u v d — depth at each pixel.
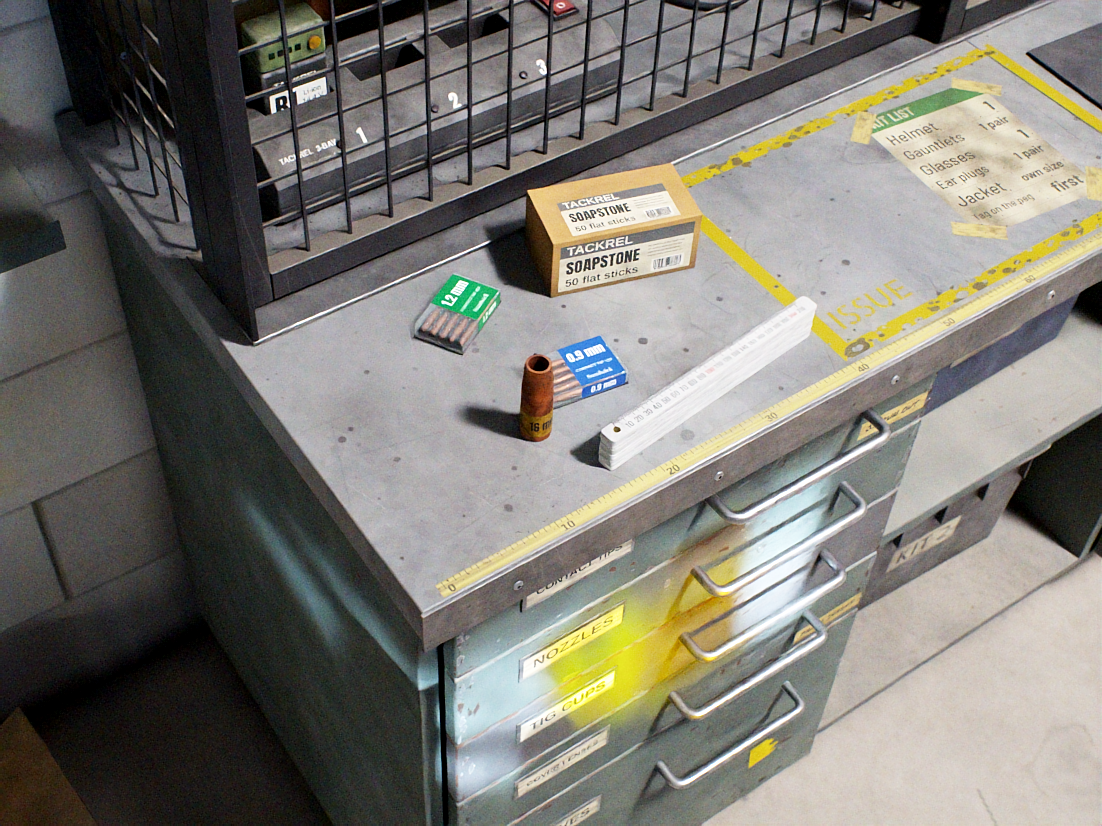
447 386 1.206
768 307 1.280
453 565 1.087
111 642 2.013
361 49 1.400
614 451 1.136
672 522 1.256
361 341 1.236
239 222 1.129
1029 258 1.332
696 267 1.311
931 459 1.727
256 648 1.783
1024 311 1.327
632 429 1.137
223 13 1.038
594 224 1.250
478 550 1.097
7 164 1.350
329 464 1.147
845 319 1.273
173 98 1.127
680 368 1.228
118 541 1.889
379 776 1.496
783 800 1.976
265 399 1.190
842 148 1.431
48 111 1.428
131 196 1.349
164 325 1.480
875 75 1.503
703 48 1.534
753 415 1.196
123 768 1.975
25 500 1.746
